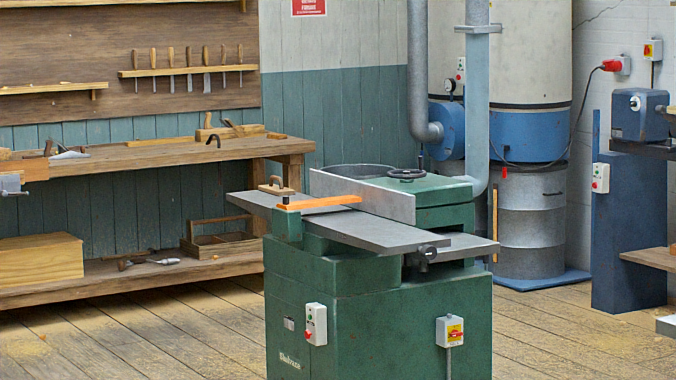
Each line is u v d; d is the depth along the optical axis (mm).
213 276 7142
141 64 7370
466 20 5336
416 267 5303
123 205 7455
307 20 7888
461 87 7722
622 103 6670
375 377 4978
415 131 7420
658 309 6770
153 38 7385
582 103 7162
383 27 8168
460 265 5301
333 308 4850
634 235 6775
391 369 5011
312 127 8011
